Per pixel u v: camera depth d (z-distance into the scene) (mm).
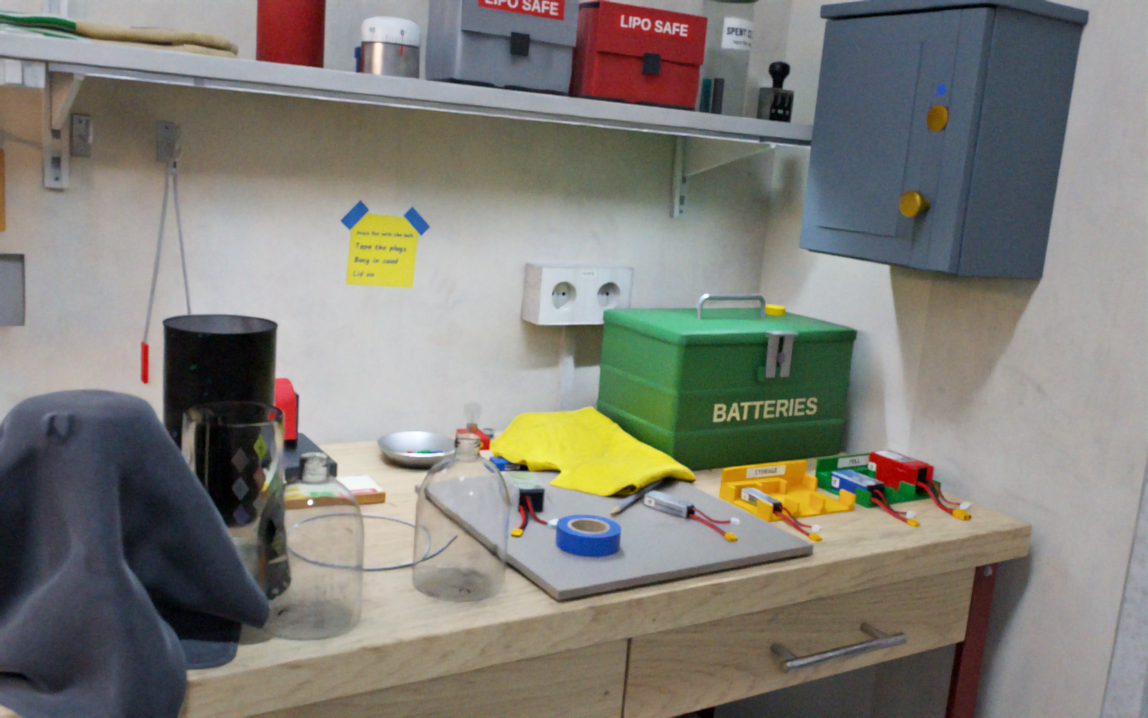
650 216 1535
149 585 756
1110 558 1188
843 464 1332
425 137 1331
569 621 903
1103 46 1178
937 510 1257
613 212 1500
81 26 961
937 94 1168
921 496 1298
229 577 764
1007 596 1303
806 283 1584
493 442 1367
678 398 1297
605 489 1183
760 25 1571
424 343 1386
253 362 953
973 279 1332
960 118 1143
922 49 1183
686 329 1308
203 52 1003
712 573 1005
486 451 1346
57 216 1131
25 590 725
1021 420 1280
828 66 1306
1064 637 1239
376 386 1362
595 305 1461
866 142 1254
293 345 1294
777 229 1634
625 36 1264
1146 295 1145
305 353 1304
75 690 700
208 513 754
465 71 1160
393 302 1352
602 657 959
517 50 1183
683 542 1044
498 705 909
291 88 1021
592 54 1261
